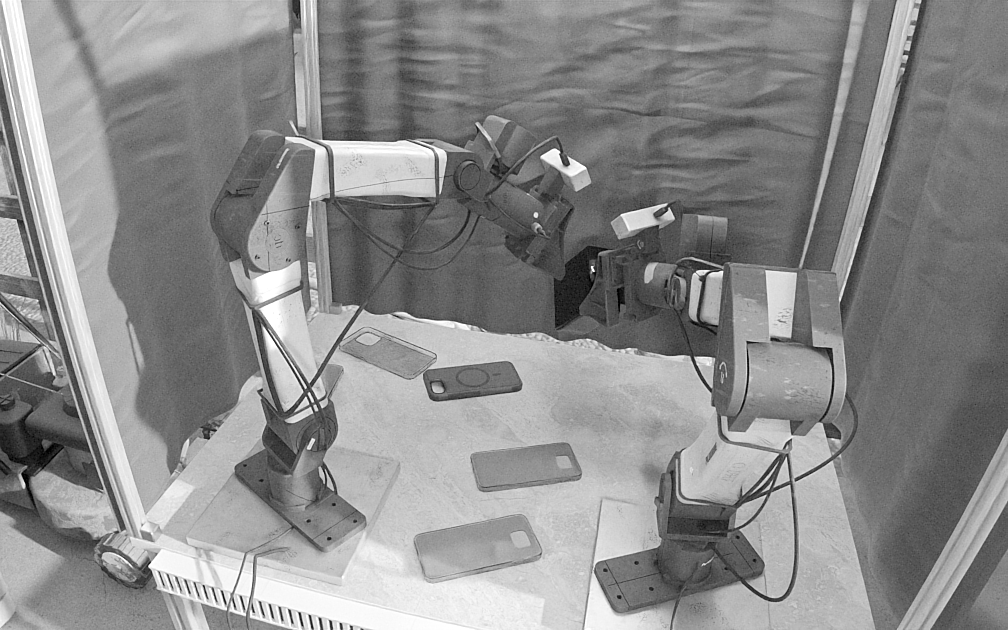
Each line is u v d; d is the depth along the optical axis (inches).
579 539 33.85
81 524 70.44
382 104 45.14
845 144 40.12
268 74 40.66
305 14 41.89
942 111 32.30
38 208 23.83
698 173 42.72
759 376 20.24
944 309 29.62
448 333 50.38
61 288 25.24
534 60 41.82
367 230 29.25
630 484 37.46
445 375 44.98
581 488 37.07
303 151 25.45
